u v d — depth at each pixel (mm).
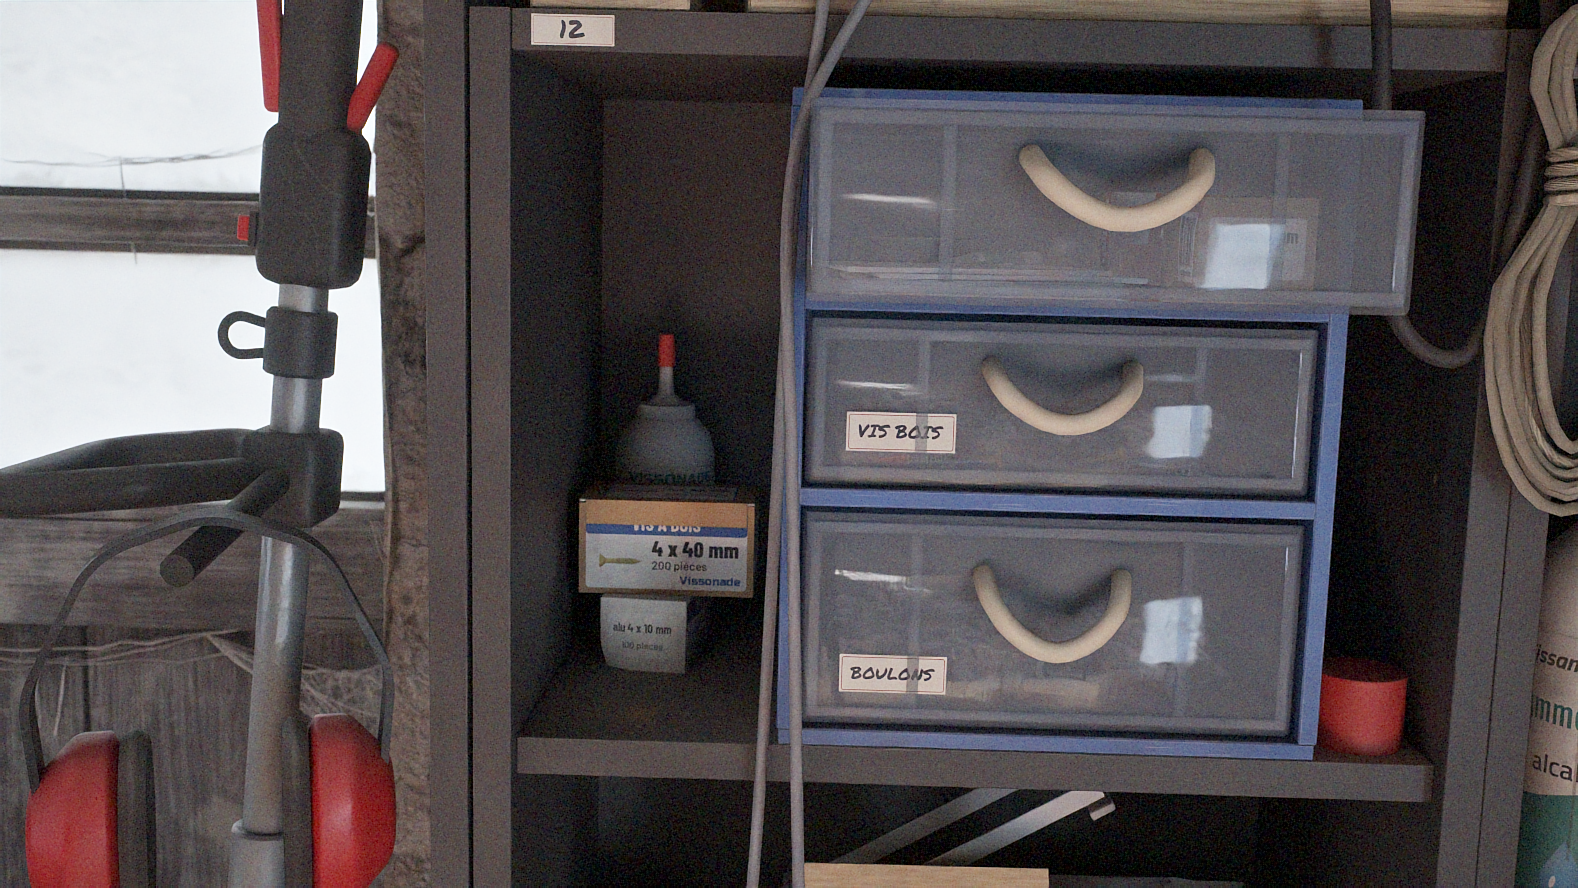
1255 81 754
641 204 983
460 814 741
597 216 963
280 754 874
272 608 860
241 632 1436
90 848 719
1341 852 867
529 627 774
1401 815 780
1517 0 930
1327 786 742
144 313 1405
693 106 974
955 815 930
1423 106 777
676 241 986
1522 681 720
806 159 706
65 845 717
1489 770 726
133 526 1396
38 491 779
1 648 1433
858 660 743
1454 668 721
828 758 745
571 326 876
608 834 1043
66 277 1402
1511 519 710
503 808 740
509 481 717
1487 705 722
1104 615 716
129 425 1420
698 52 690
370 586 1399
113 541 740
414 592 1088
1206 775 742
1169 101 699
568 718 776
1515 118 684
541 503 797
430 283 705
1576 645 746
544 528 808
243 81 1374
